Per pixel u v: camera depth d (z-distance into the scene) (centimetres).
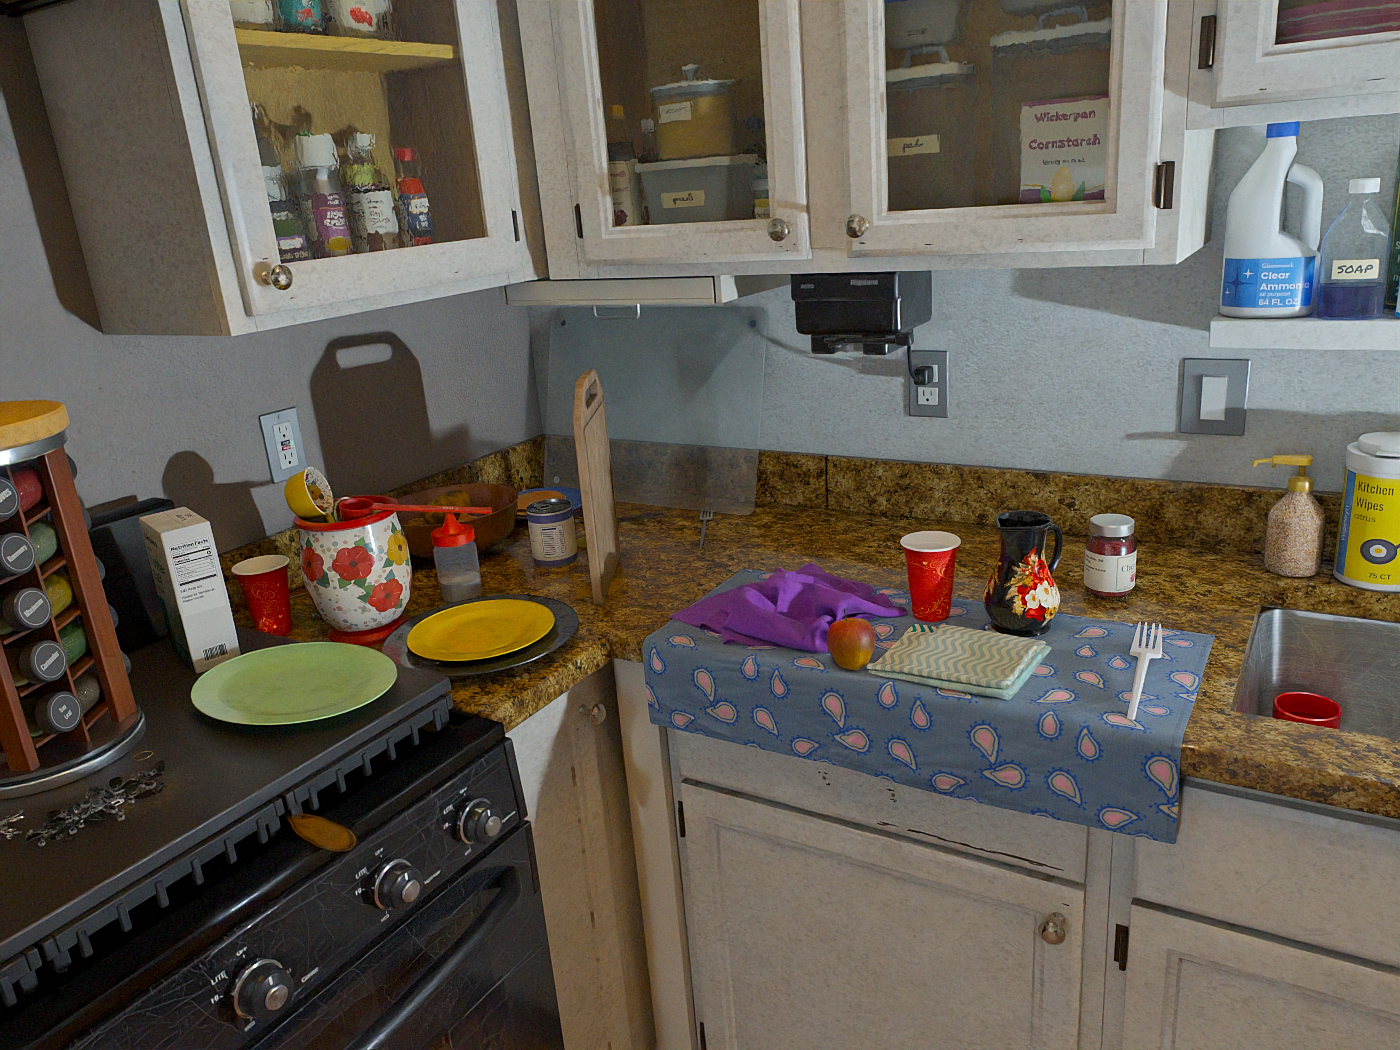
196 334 134.7
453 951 112.5
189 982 92.2
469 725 125.4
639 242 161.6
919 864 135.0
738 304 192.8
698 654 140.0
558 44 160.4
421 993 107.5
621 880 167.4
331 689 124.8
